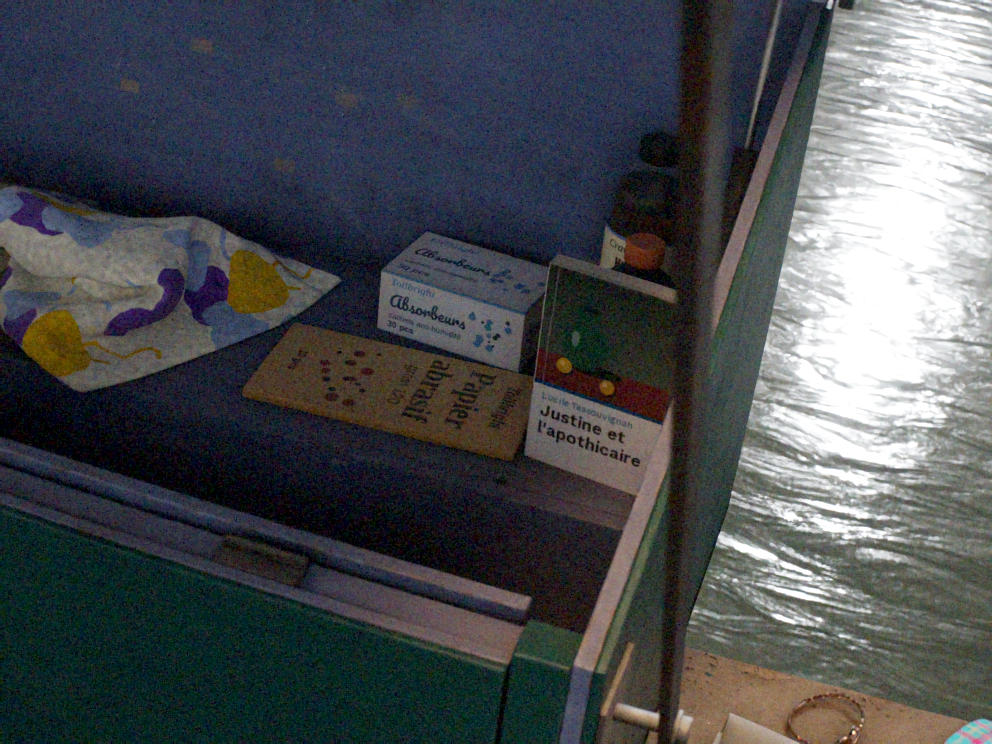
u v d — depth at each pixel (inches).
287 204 57.58
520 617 32.11
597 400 45.84
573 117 51.97
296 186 57.05
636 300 43.59
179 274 51.12
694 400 15.97
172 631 33.12
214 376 50.28
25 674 35.81
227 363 51.02
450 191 55.00
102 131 58.70
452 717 31.55
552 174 53.32
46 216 52.07
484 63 52.03
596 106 51.48
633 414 45.47
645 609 34.18
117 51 56.62
